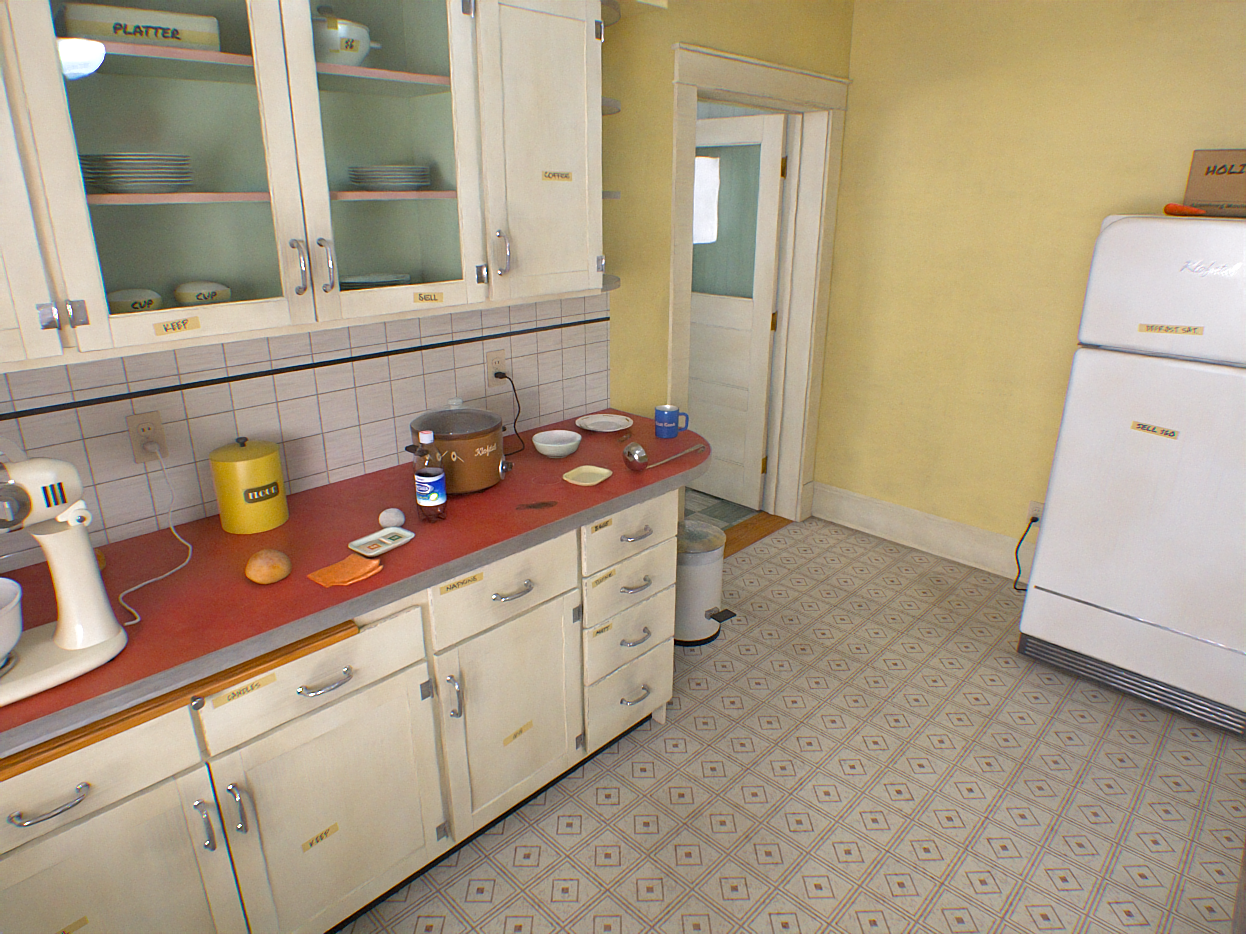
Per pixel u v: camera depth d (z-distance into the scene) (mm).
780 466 4061
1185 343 2226
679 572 2852
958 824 2100
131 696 1220
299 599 1485
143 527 1762
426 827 1799
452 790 1832
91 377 1615
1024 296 3164
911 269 3474
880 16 3294
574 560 1955
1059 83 2887
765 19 2947
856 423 3861
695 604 2890
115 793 1258
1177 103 2646
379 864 1730
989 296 3263
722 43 2804
